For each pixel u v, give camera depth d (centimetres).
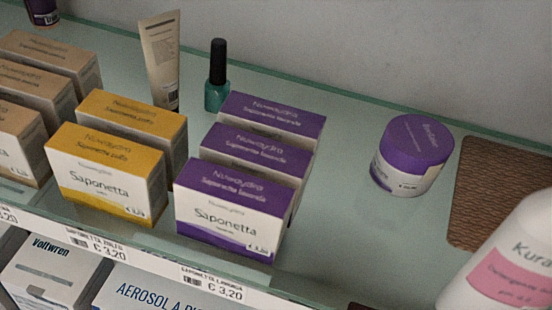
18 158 37.5
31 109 39.3
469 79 45.4
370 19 44.0
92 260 62.6
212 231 36.7
